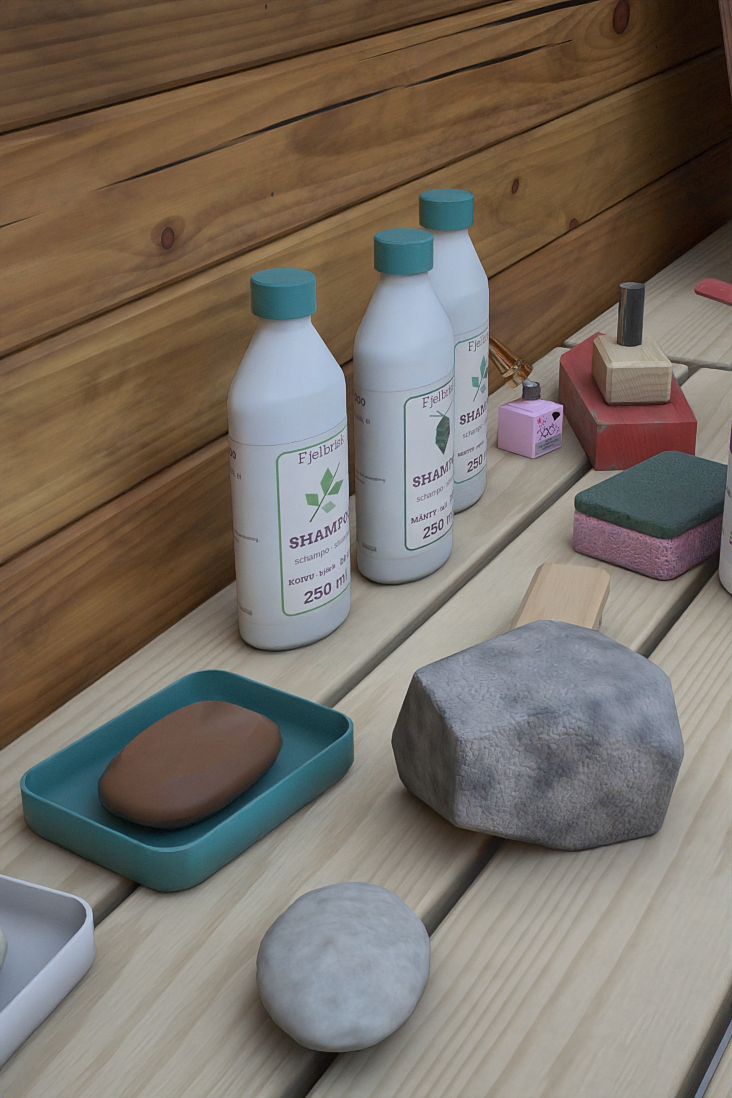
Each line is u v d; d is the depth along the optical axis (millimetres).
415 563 860
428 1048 544
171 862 613
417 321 813
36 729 735
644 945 591
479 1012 560
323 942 544
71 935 591
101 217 737
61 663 773
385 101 954
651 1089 526
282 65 852
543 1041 547
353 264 956
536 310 1226
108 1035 552
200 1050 545
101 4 709
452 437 862
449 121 1034
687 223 1520
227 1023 557
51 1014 562
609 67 1265
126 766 653
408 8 957
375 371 812
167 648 804
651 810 643
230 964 585
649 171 1396
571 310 1292
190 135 786
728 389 1141
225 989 573
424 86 994
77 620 778
